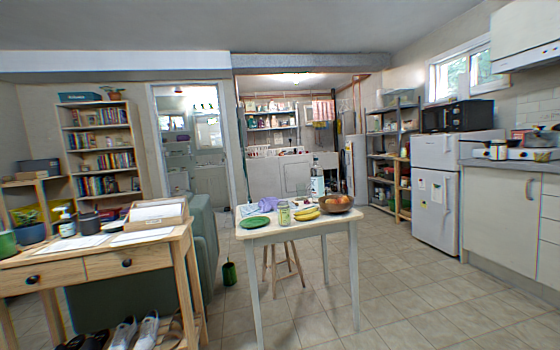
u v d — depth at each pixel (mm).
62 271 931
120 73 2524
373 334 1340
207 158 4756
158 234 1032
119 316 1360
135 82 2818
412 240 2452
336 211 1247
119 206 2901
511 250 1565
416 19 2300
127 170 2877
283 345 1319
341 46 2815
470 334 1285
